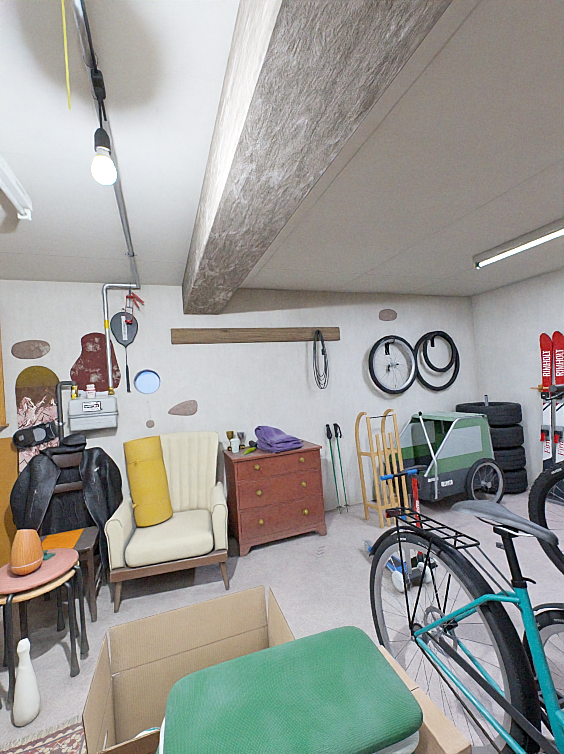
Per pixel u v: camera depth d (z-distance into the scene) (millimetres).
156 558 2028
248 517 2589
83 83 972
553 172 1598
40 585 1542
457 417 3091
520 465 3392
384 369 3661
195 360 2941
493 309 3918
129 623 1208
